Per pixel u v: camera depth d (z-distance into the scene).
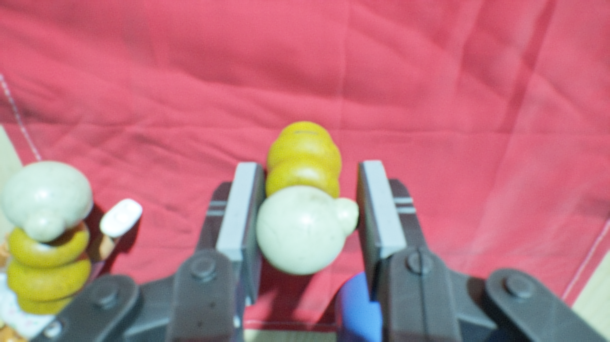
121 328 0.072
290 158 0.119
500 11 0.119
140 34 0.125
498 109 0.138
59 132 0.146
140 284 0.083
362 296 0.172
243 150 0.149
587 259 0.179
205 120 0.142
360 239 0.114
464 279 0.083
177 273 0.080
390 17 0.121
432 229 0.171
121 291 0.076
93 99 0.138
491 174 0.153
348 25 0.122
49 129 0.145
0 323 0.194
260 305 0.203
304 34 0.124
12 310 0.175
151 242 0.178
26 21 0.123
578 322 0.069
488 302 0.075
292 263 0.099
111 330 0.070
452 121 0.140
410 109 0.138
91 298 0.073
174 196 0.163
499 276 0.078
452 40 0.124
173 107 0.139
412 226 0.097
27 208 0.116
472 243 0.175
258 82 0.134
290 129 0.138
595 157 0.148
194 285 0.077
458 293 0.080
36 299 0.132
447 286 0.076
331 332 0.215
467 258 0.180
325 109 0.139
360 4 0.118
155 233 0.175
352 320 0.167
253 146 0.148
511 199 0.161
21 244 0.126
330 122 0.142
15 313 0.175
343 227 0.103
